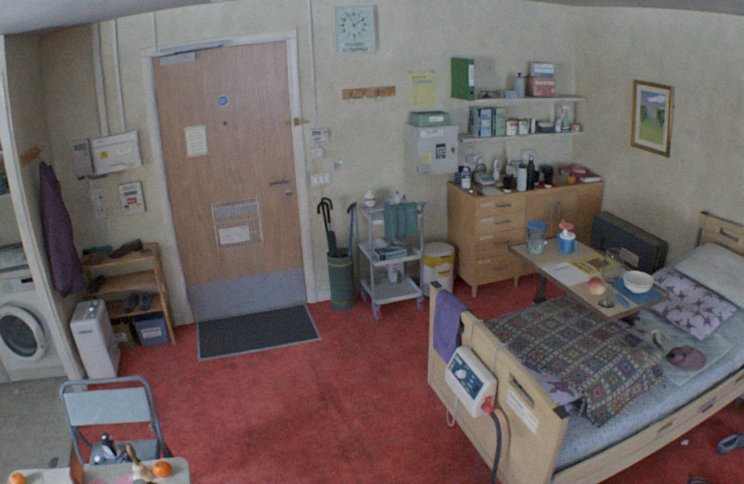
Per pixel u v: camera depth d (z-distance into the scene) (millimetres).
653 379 1938
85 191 3207
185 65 3137
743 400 2436
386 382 3085
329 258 3795
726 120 2607
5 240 3099
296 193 3716
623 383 1830
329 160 3702
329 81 3487
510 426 1789
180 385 3074
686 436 2293
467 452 2473
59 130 2992
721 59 2513
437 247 3937
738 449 2080
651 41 3093
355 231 3866
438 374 2445
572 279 2206
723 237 2708
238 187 3565
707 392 1900
